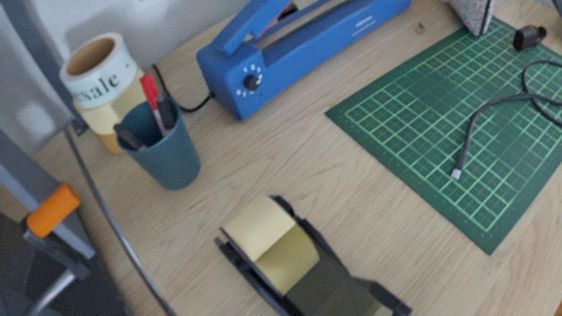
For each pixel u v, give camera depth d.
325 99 0.519
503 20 0.677
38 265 0.326
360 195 0.427
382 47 0.598
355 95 0.521
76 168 0.433
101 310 0.308
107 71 0.360
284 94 0.524
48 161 0.438
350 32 0.566
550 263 0.380
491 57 0.592
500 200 0.425
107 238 0.375
